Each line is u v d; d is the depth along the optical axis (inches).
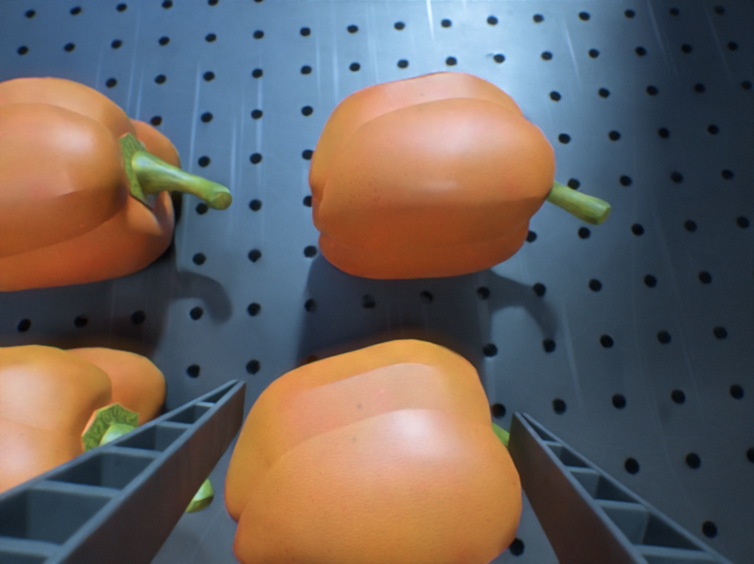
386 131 5.06
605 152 8.21
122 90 8.60
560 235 7.75
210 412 3.96
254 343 7.23
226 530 6.46
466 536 3.92
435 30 9.00
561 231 7.77
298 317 7.35
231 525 6.48
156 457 3.10
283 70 8.73
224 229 7.79
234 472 4.50
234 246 7.70
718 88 8.60
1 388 4.59
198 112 8.46
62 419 4.73
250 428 4.58
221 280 7.53
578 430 6.84
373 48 8.87
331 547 3.86
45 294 7.46
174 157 7.38
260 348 7.20
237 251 7.67
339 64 8.76
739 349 7.19
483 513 3.99
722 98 8.54
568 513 3.45
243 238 7.74
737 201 7.93
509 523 4.10
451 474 4.05
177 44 8.91
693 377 7.06
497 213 5.08
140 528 2.81
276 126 8.37
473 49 8.86
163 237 6.79
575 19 9.08
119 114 6.18
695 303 7.40
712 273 7.55
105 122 5.78
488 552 4.02
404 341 5.17
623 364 7.12
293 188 8.01
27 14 9.21
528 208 5.21
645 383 7.04
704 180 8.04
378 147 5.00
